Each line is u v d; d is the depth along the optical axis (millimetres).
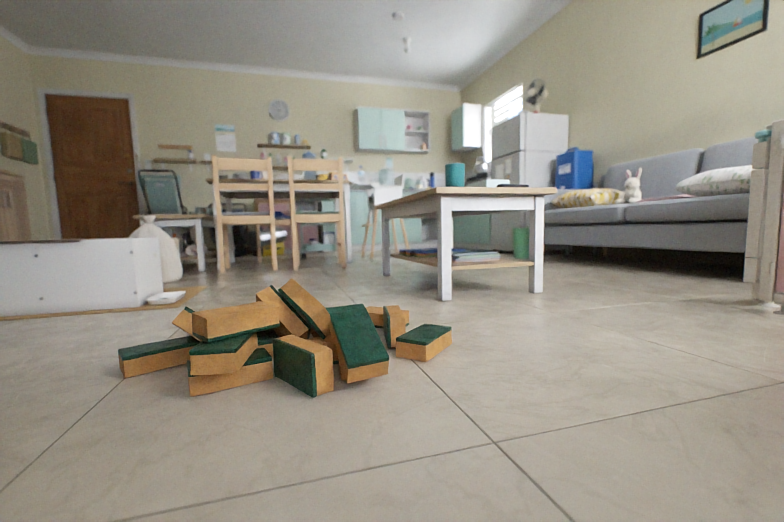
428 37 4415
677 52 2728
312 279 2258
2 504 405
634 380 682
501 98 4955
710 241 1837
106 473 453
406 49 4426
